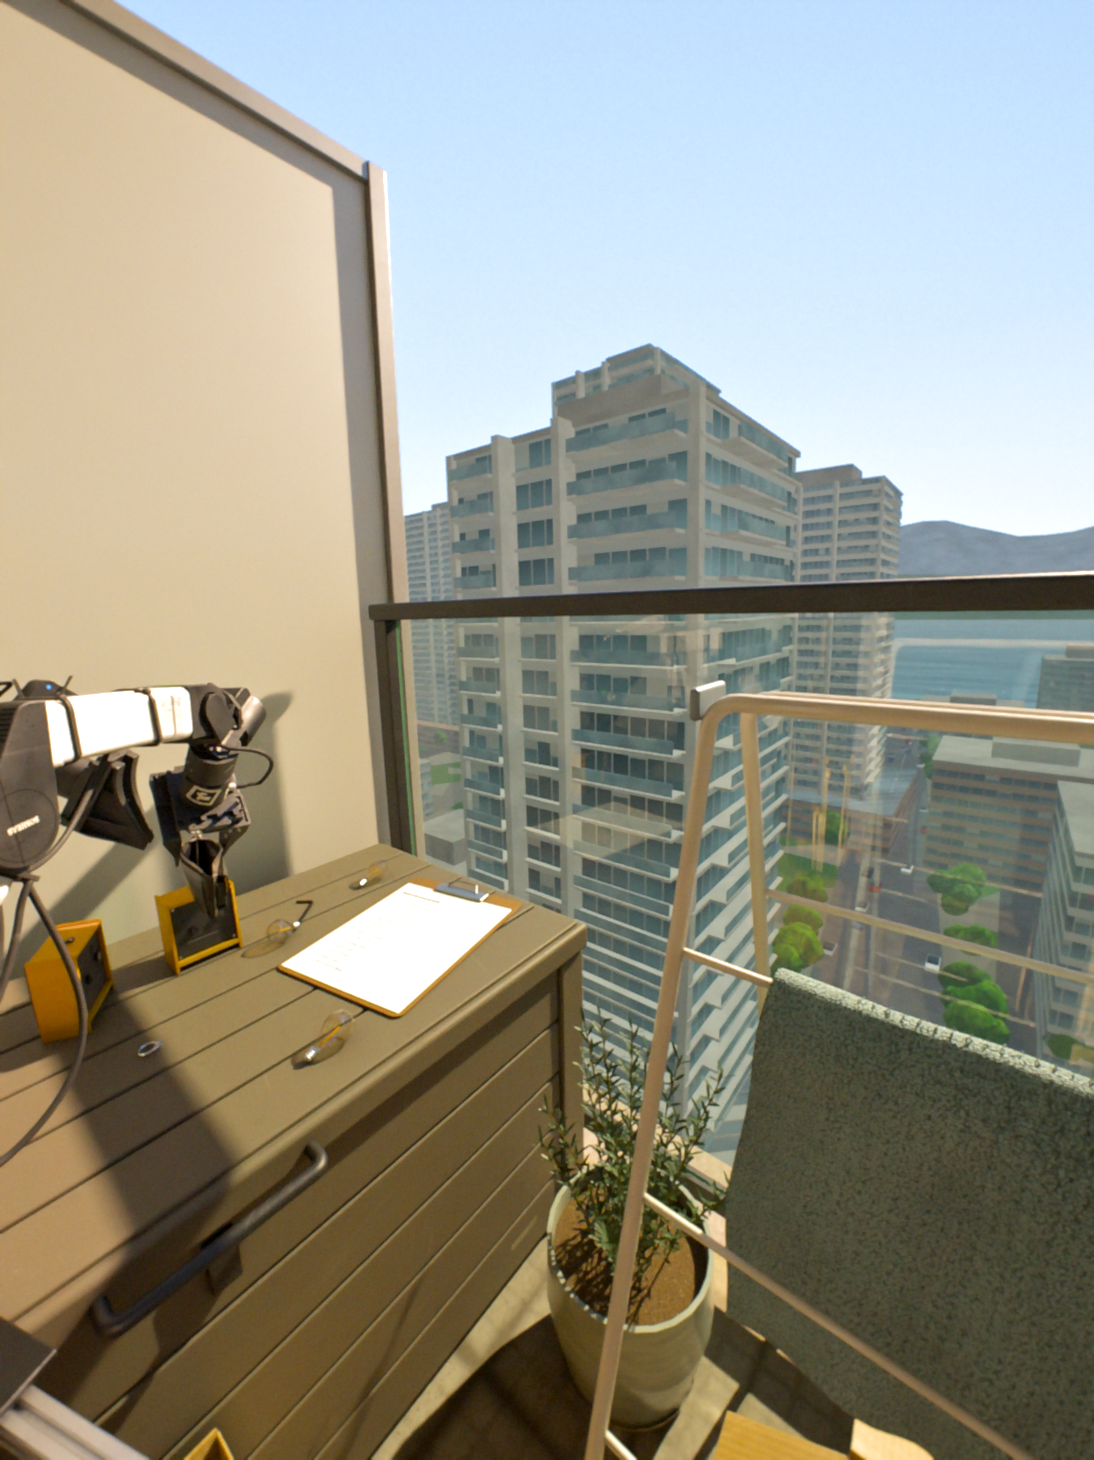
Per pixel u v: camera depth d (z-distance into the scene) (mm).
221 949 844
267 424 1070
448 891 994
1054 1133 253
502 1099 801
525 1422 707
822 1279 340
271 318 1054
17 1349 346
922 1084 289
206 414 987
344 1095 584
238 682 1078
